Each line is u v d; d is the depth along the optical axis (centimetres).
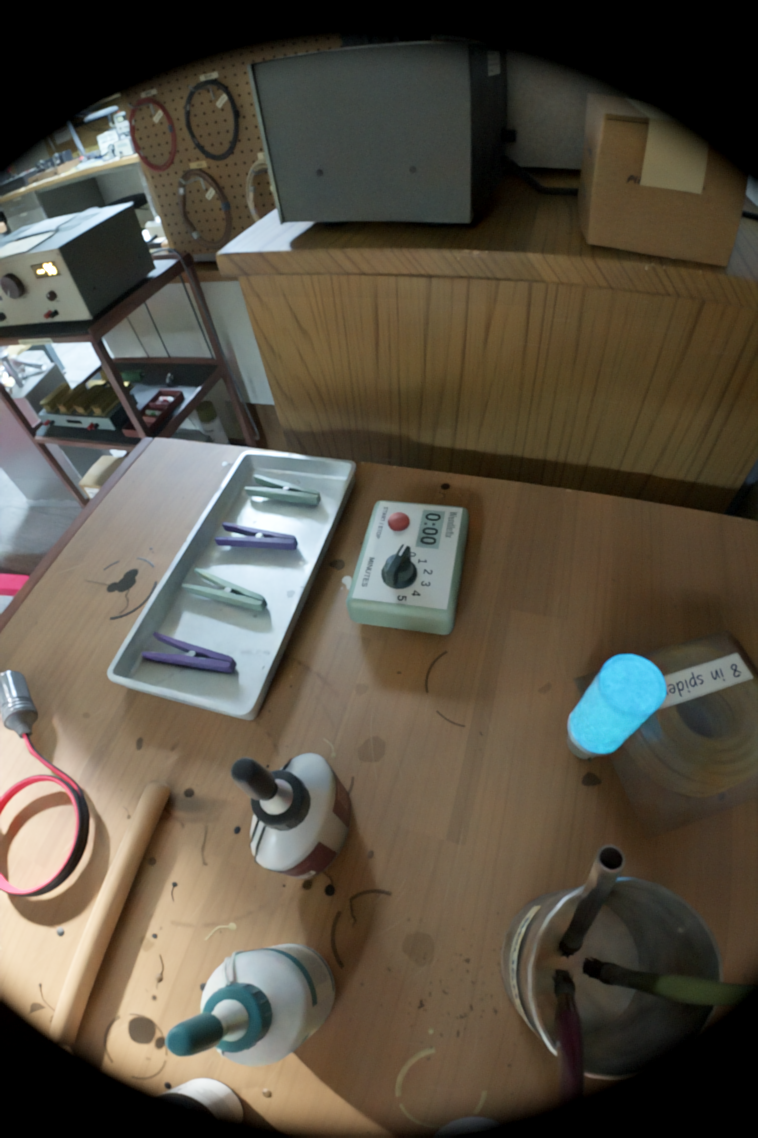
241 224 115.6
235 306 137.9
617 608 35.7
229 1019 15.0
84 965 23.8
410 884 26.7
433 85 30.7
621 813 27.6
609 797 28.2
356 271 42.1
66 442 135.0
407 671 34.5
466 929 25.0
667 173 29.8
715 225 31.5
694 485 50.2
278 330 50.7
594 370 44.0
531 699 32.4
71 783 31.0
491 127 37.7
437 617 33.4
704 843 25.9
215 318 143.2
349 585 39.1
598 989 22.2
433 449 57.7
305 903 26.6
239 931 25.9
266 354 53.6
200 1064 21.8
